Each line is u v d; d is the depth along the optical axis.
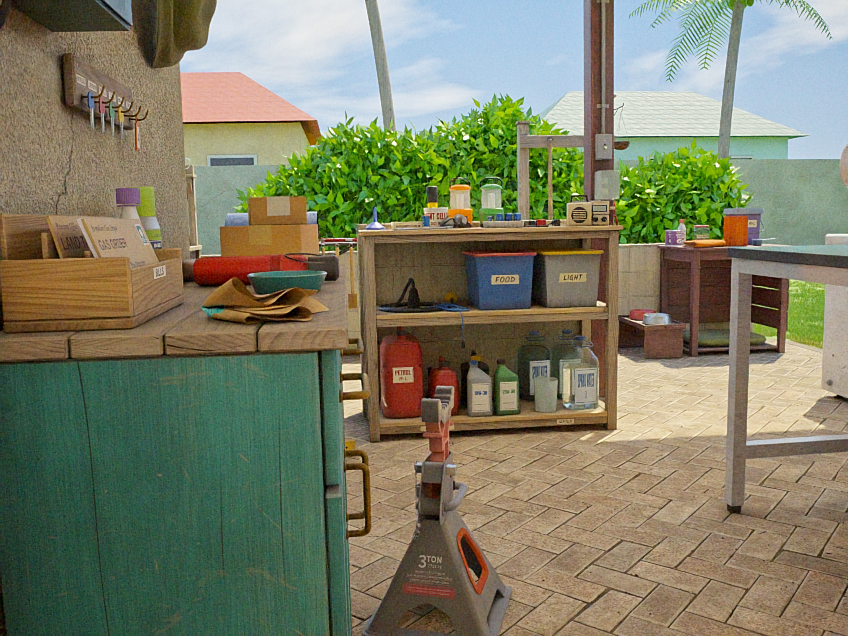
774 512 2.453
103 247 0.810
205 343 0.761
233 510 0.789
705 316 5.714
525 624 1.817
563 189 11.241
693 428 3.461
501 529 2.379
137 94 1.409
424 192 11.222
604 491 2.688
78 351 0.749
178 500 0.781
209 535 0.789
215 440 0.778
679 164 11.772
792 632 1.742
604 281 3.835
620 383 4.408
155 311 0.882
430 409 1.758
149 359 0.761
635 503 2.569
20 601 0.776
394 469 2.977
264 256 1.300
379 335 3.738
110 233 0.854
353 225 11.030
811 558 2.117
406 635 1.768
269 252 1.585
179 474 0.778
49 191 0.967
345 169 11.006
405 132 11.406
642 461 3.002
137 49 1.408
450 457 1.852
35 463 0.761
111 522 0.777
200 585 0.794
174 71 1.719
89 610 0.785
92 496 0.771
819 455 3.012
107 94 1.159
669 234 5.504
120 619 0.790
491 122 11.454
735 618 1.814
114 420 0.765
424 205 11.079
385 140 11.725
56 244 0.788
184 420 0.772
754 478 2.772
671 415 3.681
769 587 1.959
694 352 5.165
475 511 2.532
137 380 0.762
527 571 2.090
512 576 2.068
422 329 3.757
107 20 0.932
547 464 2.996
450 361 3.792
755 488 2.673
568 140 5.379
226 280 1.288
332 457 0.807
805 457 2.993
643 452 3.116
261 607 0.804
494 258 3.332
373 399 3.318
